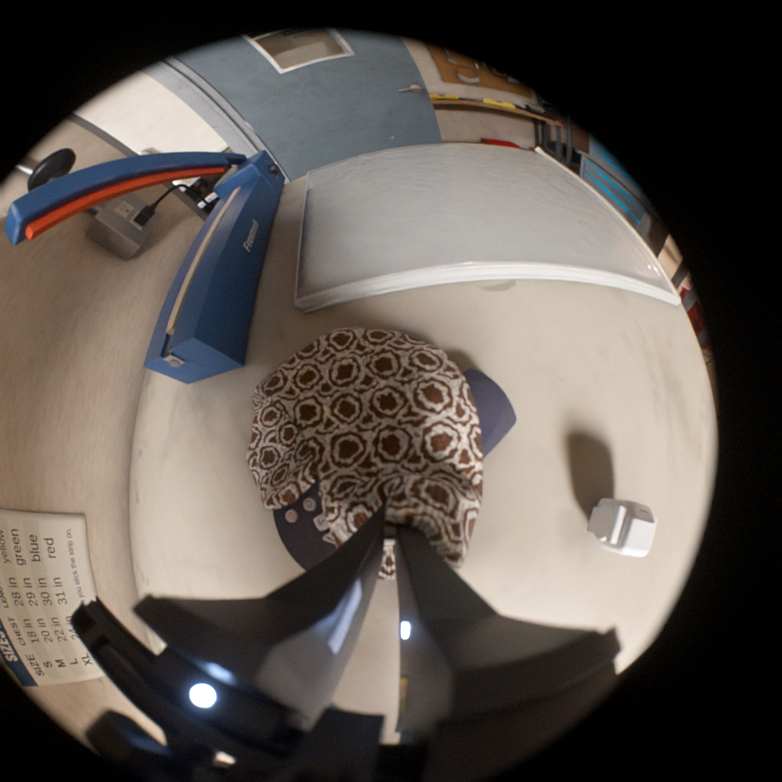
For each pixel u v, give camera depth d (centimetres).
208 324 15.7
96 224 15.6
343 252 16.8
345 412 12.4
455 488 8.1
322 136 57.6
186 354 16.7
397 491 8.0
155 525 22.2
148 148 58.5
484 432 9.8
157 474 23.4
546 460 9.4
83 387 21.5
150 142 53.6
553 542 8.1
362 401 12.2
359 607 5.3
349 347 13.2
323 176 22.6
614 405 7.2
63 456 18.3
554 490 8.8
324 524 12.1
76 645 9.9
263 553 15.7
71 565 15.5
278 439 16.1
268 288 21.6
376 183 17.7
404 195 15.7
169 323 16.7
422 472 9.8
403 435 10.5
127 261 25.1
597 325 8.1
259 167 20.9
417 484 8.1
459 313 13.2
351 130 53.8
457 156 14.0
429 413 10.2
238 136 52.5
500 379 11.5
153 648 20.1
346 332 13.7
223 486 18.5
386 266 14.8
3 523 8.0
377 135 55.9
